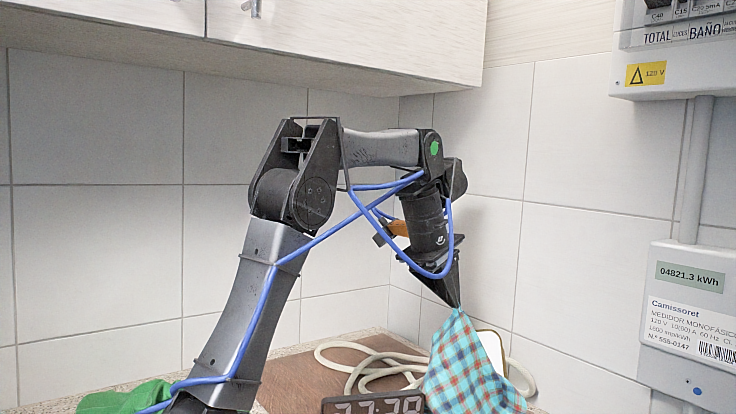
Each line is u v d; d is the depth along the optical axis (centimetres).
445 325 80.7
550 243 84.1
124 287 83.6
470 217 98.5
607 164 75.8
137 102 81.3
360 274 114.2
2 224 72.4
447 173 77.3
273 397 82.5
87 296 80.3
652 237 70.7
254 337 49.3
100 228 80.3
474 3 83.9
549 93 83.5
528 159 87.2
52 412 74.9
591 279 78.3
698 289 61.0
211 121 89.1
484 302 96.2
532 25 85.8
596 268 77.6
